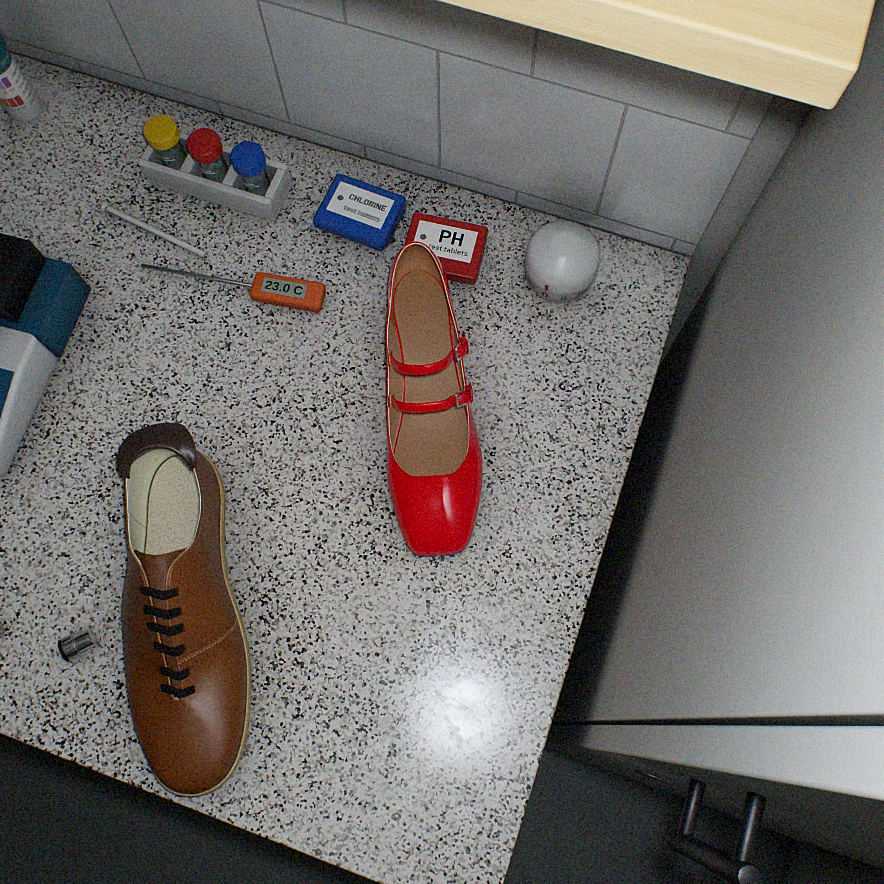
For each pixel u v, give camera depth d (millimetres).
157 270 799
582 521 733
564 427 758
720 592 410
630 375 773
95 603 713
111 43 812
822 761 245
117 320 791
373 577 719
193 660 646
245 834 1467
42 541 729
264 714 686
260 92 803
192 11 730
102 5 764
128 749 678
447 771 673
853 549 269
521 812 663
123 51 817
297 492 741
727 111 630
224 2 706
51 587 717
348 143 830
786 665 293
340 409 764
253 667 697
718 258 804
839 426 320
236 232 819
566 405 765
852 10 298
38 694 691
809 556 306
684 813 485
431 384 746
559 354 779
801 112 613
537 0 309
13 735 682
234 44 751
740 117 631
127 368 777
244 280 803
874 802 220
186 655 643
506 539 728
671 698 436
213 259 810
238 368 776
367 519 734
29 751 1508
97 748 679
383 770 673
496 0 316
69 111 861
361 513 735
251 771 673
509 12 319
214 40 756
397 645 702
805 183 531
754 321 546
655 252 811
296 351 781
